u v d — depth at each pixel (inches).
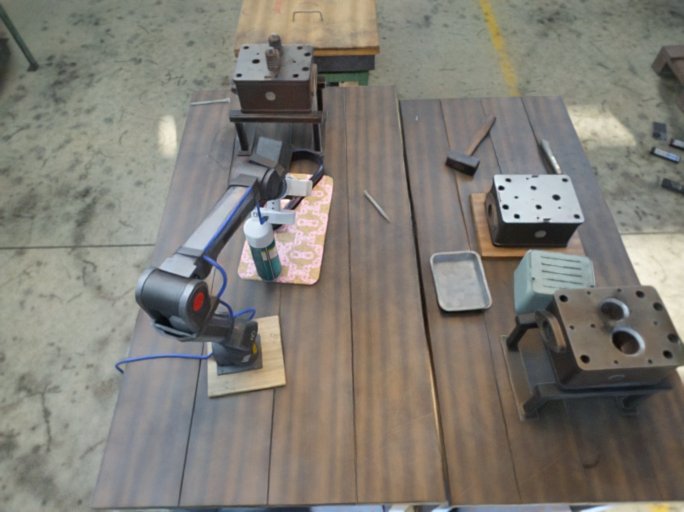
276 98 49.73
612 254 49.84
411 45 124.87
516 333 41.52
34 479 67.95
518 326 39.94
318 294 45.22
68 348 79.09
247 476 36.46
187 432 38.38
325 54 67.87
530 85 114.69
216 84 117.46
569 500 37.18
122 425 38.79
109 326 81.19
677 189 94.44
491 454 39.17
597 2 134.54
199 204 51.77
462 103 63.76
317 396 39.78
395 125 58.16
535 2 135.22
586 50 122.05
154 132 108.18
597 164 99.78
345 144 56.54
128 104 113.89
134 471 36.83
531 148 58.77
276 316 43.51
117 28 132.29
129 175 100.85
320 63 69.68
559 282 43.40
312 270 46.52
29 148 106.11
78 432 71.47
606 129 105.62
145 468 36.93
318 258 47.29
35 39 130.12
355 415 38.85
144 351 42.36
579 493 37.44
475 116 62.26
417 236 51.67
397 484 35.93
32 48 127.75
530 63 119.51
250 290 45.62
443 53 122.62
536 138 59.74
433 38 126.43
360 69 70.61
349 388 40.11
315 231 49.17
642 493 37.34
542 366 43.25
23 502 66.32
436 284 46.91
